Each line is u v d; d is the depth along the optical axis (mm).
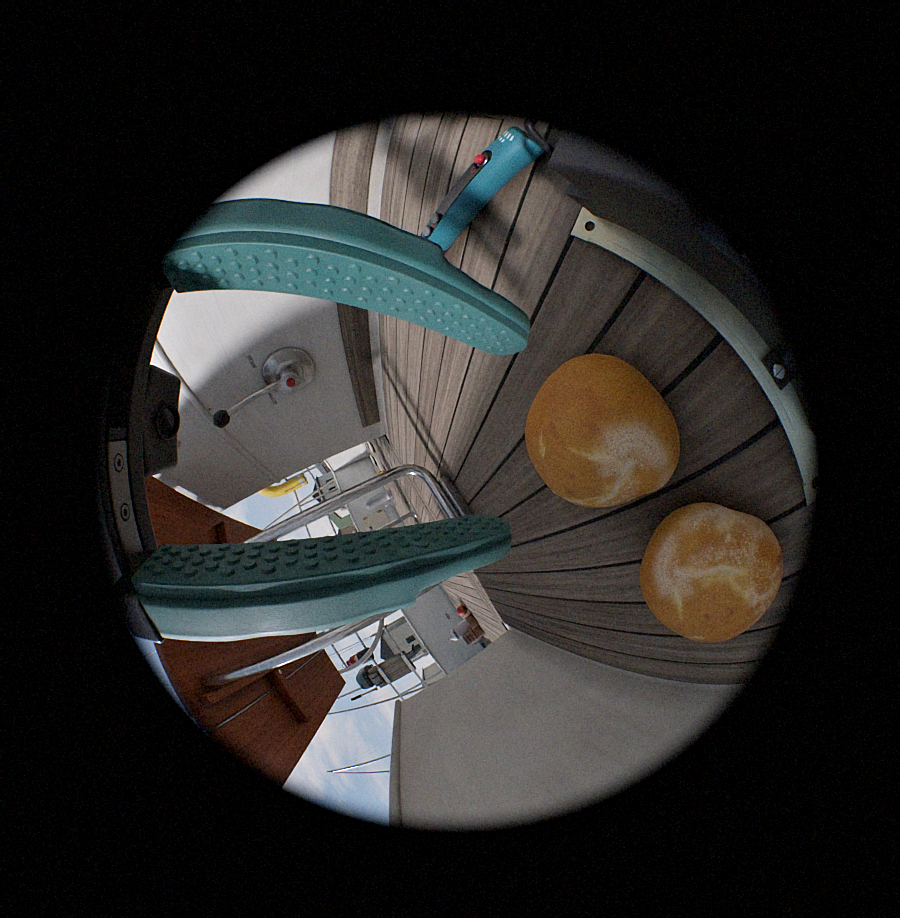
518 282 124
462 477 367
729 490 64
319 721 312
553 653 349
